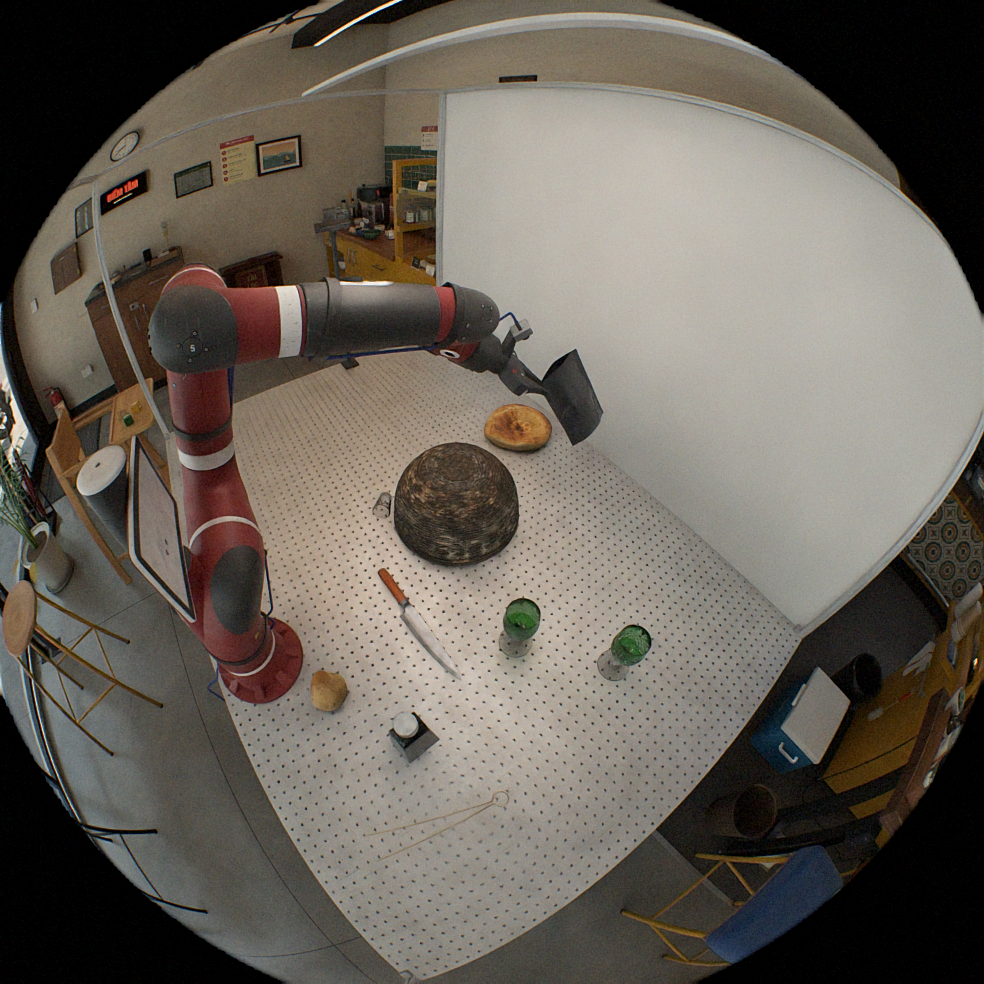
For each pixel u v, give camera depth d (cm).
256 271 308.4
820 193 47.5
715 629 94.4
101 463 37.4
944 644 77.6
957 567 149.5
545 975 76.9
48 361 208.9
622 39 105.4
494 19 137.4
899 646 163.2
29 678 107.2
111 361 232.9
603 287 104.0
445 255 154.5
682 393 99.5
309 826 60.8
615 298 102.7
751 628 94.5
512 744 76.0
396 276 247.3
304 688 79.9
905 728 80.9
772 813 101.2
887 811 36.8
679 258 82.0
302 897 93.2
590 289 107.9
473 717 79.4
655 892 100.7
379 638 89.5
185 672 145.0
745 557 102.5
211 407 57.2
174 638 154.3
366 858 58.1
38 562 135.2
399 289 49.5
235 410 141.1
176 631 156.7
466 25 152.8
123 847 76.9
